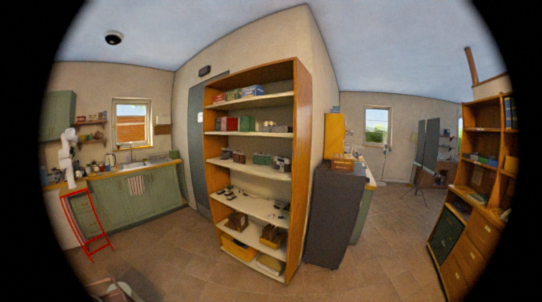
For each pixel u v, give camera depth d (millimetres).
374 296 564
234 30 1237
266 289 833
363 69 2052
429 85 1713
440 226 705
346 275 908
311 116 930
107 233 691
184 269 866
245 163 1012
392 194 2474
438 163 2095
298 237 940
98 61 649
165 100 2016
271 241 977
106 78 891
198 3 696
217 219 1233
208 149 1141
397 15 621
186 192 2058
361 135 3571
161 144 2039
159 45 1120
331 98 1957
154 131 1882
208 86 1057
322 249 1034
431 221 1202
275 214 932
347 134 3763
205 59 1518
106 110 1020
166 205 1679
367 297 583
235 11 919
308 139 894
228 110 1276
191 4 680
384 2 548
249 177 1264
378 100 3203
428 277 427
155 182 1544
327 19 1013
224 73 1348
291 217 753
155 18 653
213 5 776
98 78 754
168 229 1386
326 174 979
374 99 3258
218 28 1149
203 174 1716
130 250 739
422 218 1374
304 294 769
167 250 1026
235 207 998
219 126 1097
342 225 939
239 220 1122
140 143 1743
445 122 2120
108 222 743
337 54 1728
